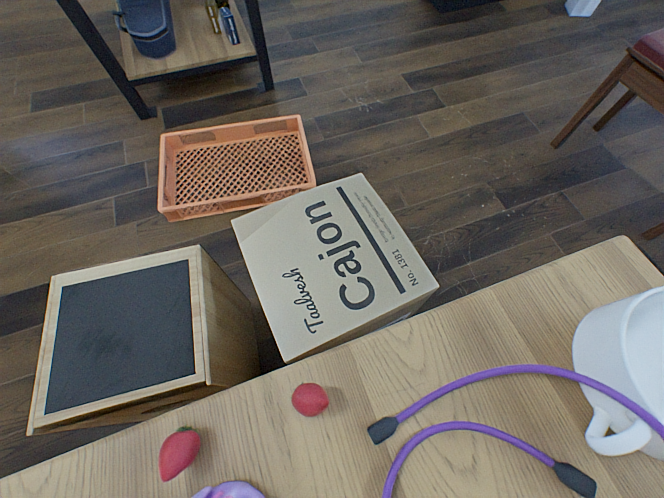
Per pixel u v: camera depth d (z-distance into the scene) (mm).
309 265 621
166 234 1230
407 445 211
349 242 645
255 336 1044
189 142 1445
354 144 1457
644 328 239
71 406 538
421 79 1673
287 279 607
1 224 1237
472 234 1255
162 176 1243
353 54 1758
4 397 970
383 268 621
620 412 188
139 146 1429
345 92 1616
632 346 240
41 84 1597
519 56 1776
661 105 1068
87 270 650
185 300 623
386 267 622
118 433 217
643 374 233
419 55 1765
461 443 217
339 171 1384
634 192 1362
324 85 1637
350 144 1456
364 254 634
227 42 1443
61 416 533
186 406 225
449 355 243
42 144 1422
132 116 1512
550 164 1425
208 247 1208
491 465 212
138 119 1504
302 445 215
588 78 1698
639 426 166
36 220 1248
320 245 641
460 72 1705
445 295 1139
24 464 896
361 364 239
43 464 209
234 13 1547
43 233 1222
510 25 1910
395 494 204
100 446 213
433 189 1350
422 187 1354
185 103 1559
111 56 1244
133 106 1430
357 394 230
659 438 173
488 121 1541
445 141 1476
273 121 1396
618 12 1984
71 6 1079
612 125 1542
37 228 1232
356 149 1443
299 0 1993
